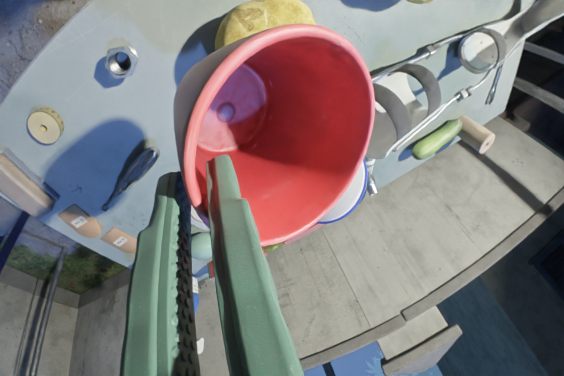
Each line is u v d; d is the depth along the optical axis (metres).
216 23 0.237
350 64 0.093
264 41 0.062
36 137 0.227
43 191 0.280
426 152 0.469
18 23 0.496
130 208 0.386
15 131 0.219
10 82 0.605
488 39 0.332
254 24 0.192
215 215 0.072
